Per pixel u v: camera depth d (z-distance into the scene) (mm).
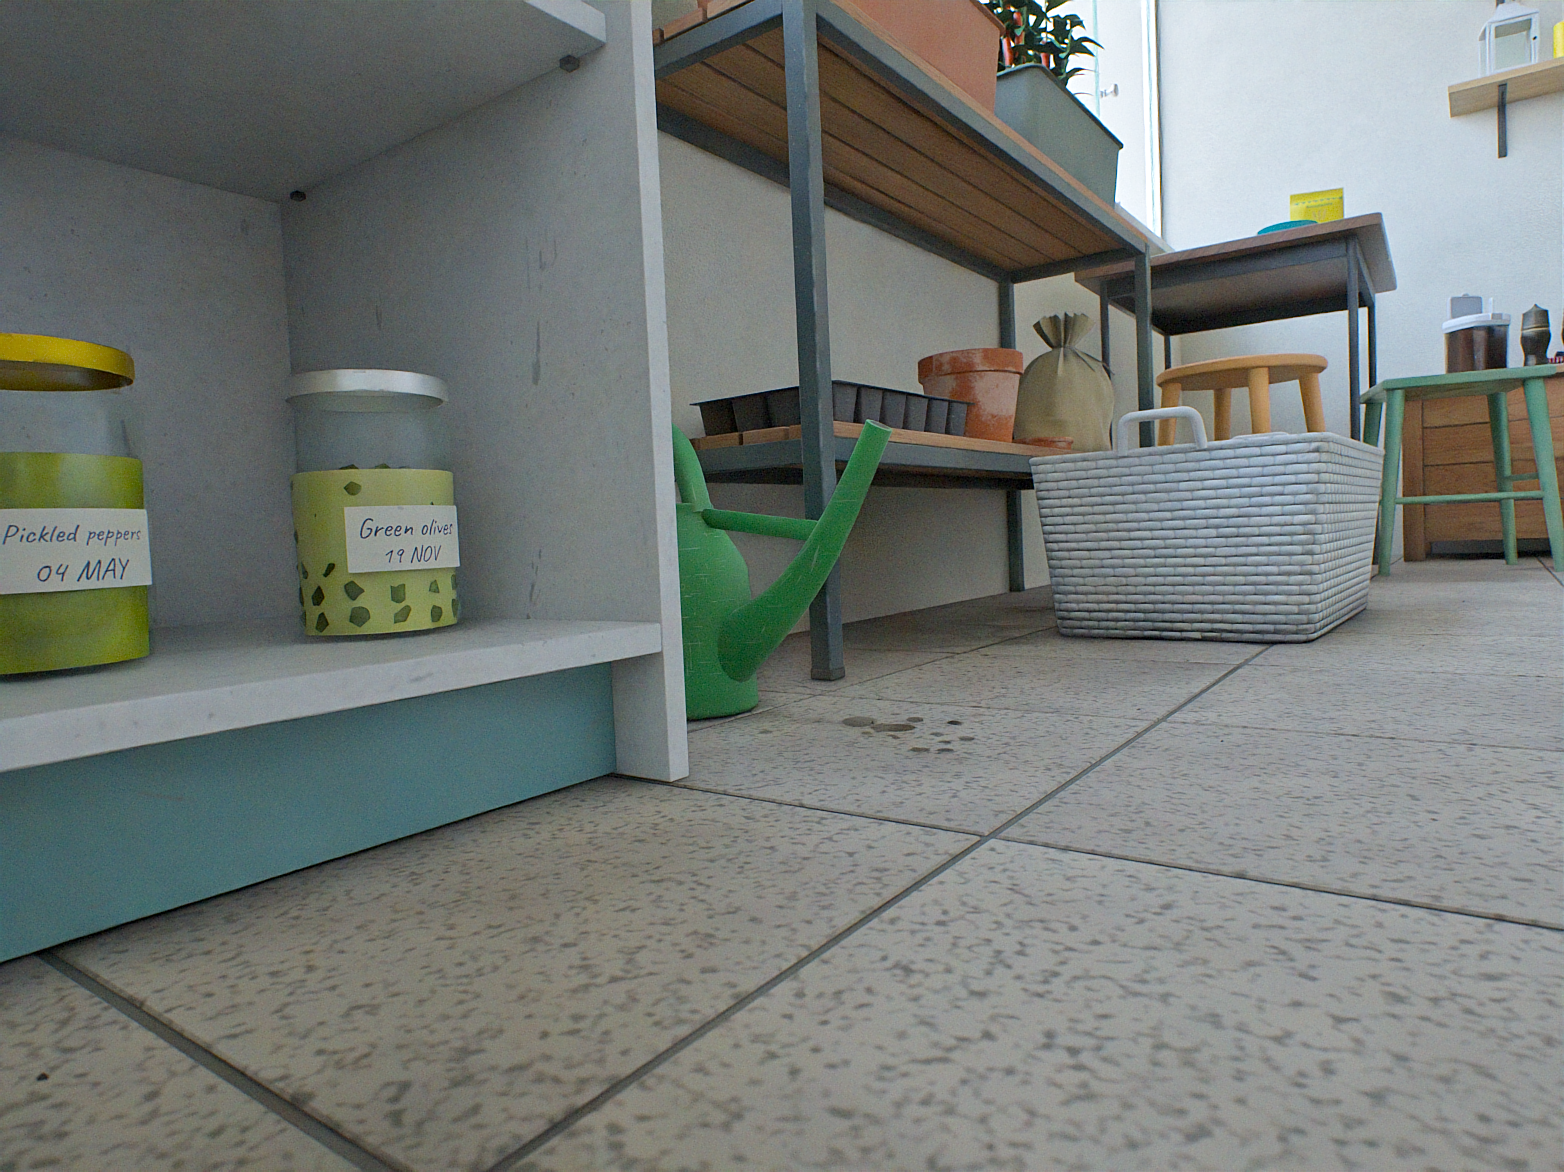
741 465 1005
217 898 421
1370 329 2429
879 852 441
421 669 448
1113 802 503
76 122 645
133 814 391
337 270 766
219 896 423
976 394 1418
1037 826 469
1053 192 1493
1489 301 2608
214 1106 261
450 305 682
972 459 1224
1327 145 3002
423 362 706
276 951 361
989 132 1278
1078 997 299
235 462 781
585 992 317
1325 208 2177
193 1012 315
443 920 384
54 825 370
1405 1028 272
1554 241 2693
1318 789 509
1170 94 3264
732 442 1042
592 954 346
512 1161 235
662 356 581
